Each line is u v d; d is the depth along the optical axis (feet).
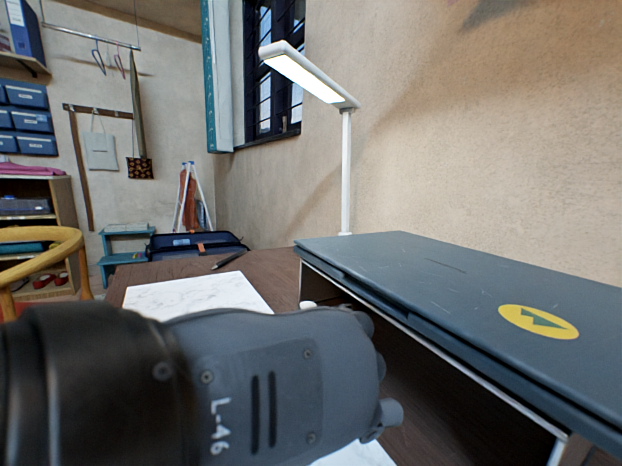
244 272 1.575
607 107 1.010
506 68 1.284
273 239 4.218
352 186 2.382
